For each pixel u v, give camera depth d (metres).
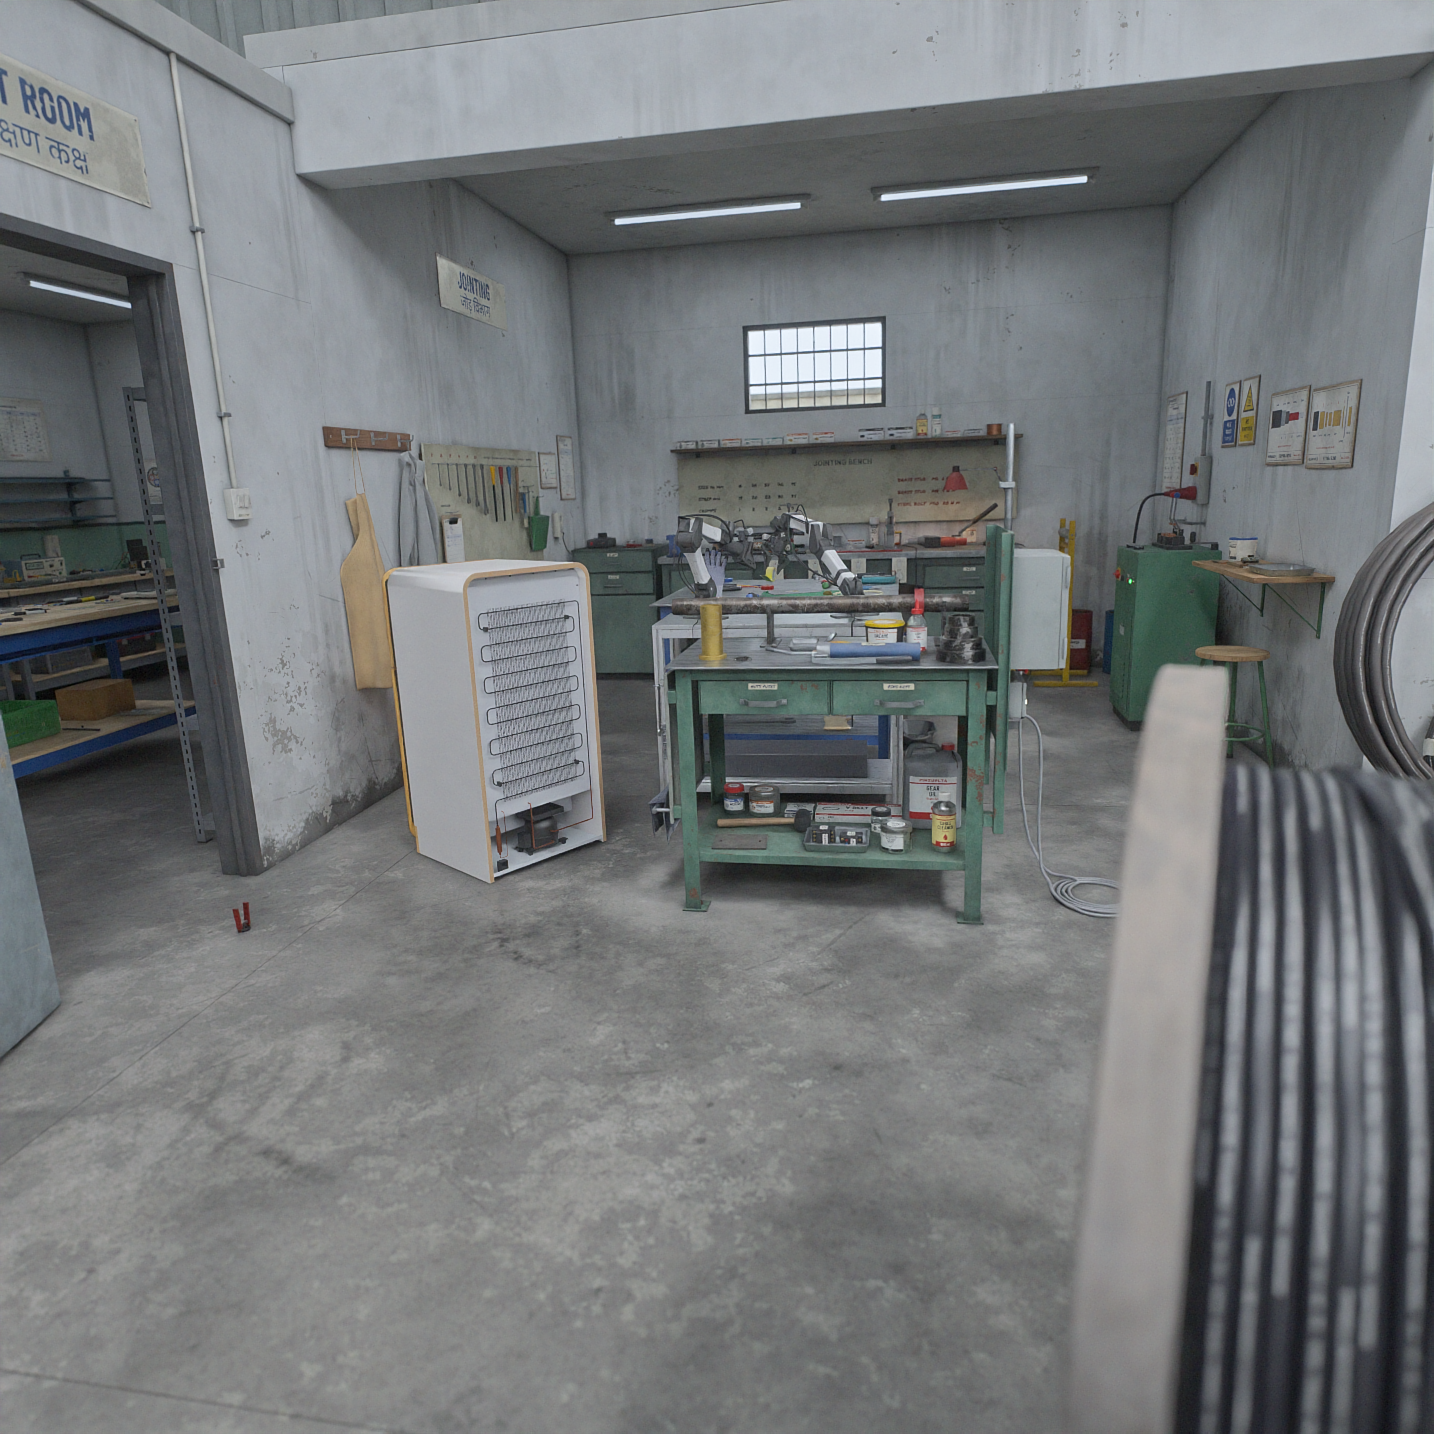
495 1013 2.623
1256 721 4.701
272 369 3.717
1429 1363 0.644
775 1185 1.941
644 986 2.735
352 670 4.273
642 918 3.168
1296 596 4.235
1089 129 4.798
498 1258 1.783
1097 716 5.550
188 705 5.589
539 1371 1.550
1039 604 2.825
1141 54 3.241
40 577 7.074
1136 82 3.262
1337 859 0.859
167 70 3.177
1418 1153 0.692
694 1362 1.556
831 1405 1.475
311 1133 2.154
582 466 7.292
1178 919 0.736
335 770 4.149
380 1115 2.208
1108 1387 0.640
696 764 3.545
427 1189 1.967
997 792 2.928
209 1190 1.988
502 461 5.784
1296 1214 0.707
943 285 6.559
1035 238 6.394
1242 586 4.905
